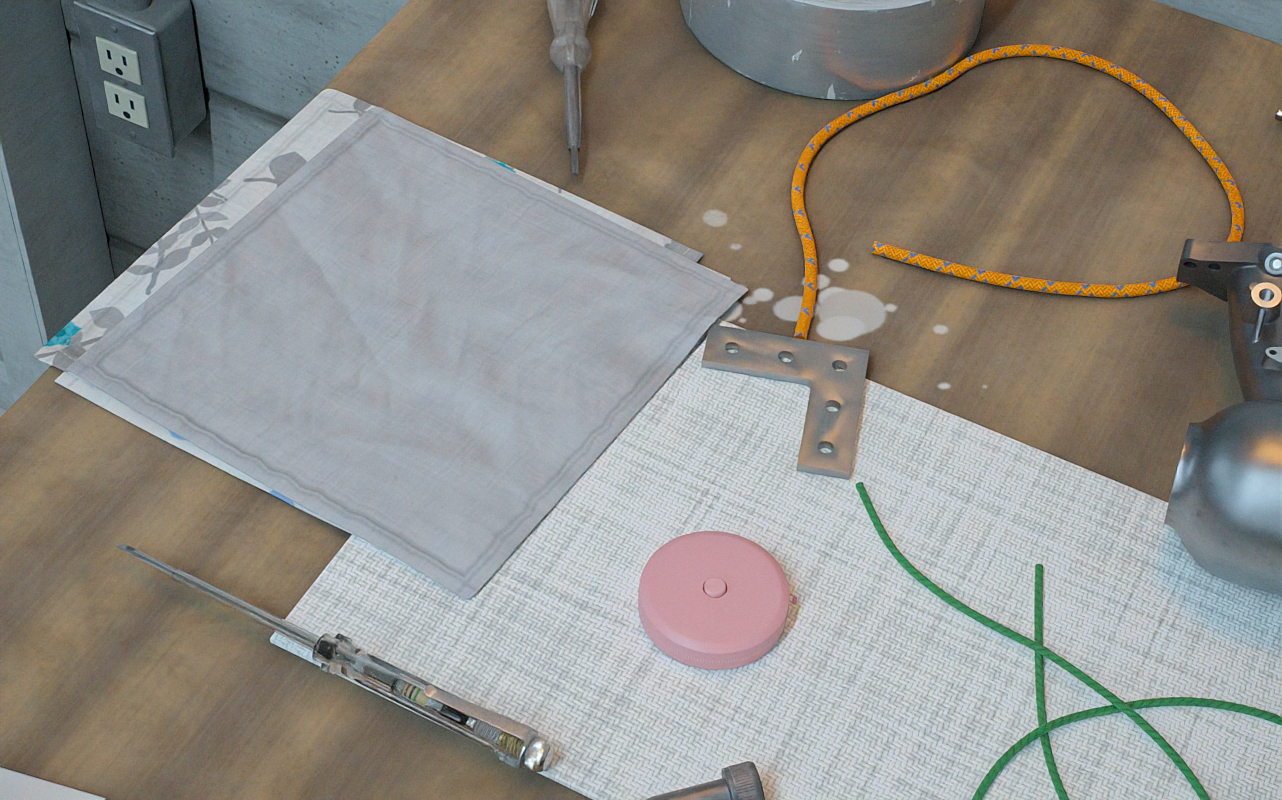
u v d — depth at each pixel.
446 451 0.739
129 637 0.688
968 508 0.739
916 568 0.721
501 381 0.762
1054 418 0.773
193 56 1.446
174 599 0.699
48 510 0.721
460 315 0.786
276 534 0.719
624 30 0.907
